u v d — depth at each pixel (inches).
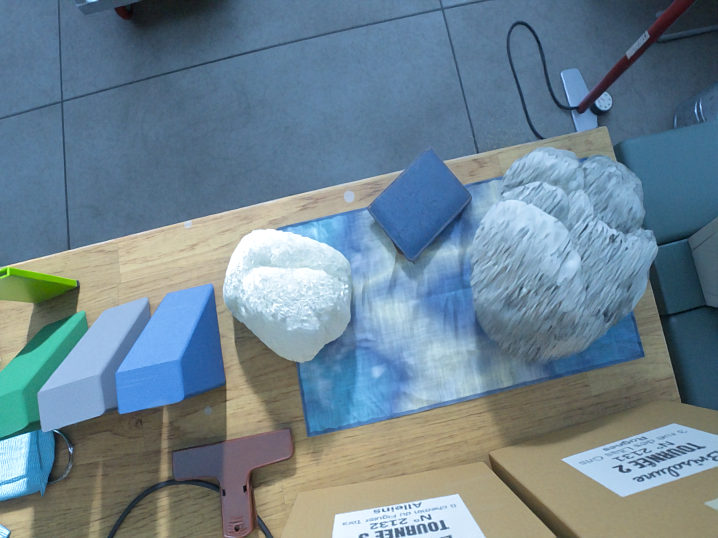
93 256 17.99
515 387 16.54
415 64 56.34
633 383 16.42
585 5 56.89
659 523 8.73
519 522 10.90
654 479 10.47
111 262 17.92
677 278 22.37
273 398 16.84
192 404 16.91
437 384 16.67
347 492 15.35
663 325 22.66
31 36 59.35
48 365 14.49
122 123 56.63
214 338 16.48
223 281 17.62
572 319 12.87
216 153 55.43
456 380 16.65
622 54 55.61
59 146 56.49
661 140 23.56
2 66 58.79
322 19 57.86
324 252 15.37
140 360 13.28
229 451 16.10
